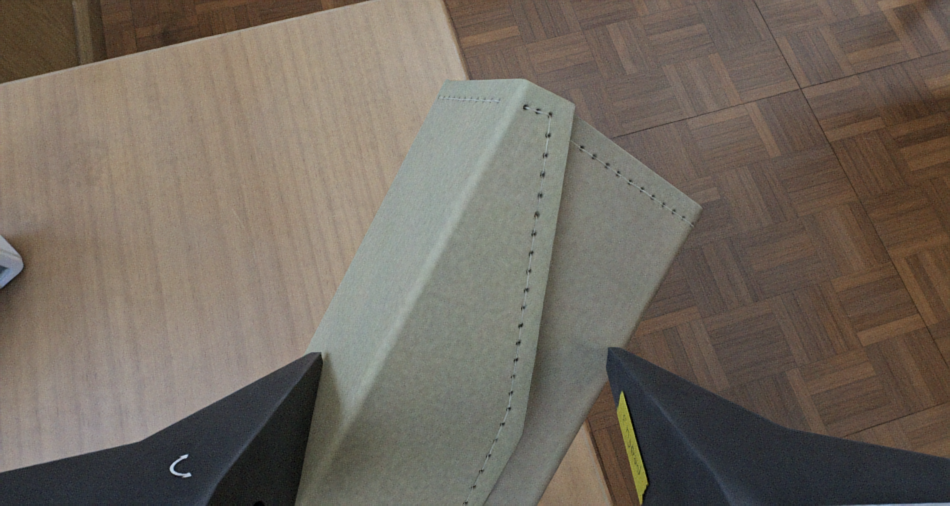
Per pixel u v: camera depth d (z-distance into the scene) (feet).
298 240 0.789
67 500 0.231
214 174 0.817
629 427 0.362
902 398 3.113
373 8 0.906
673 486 0.290
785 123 3.609
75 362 0.735
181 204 0.802
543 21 3.809
